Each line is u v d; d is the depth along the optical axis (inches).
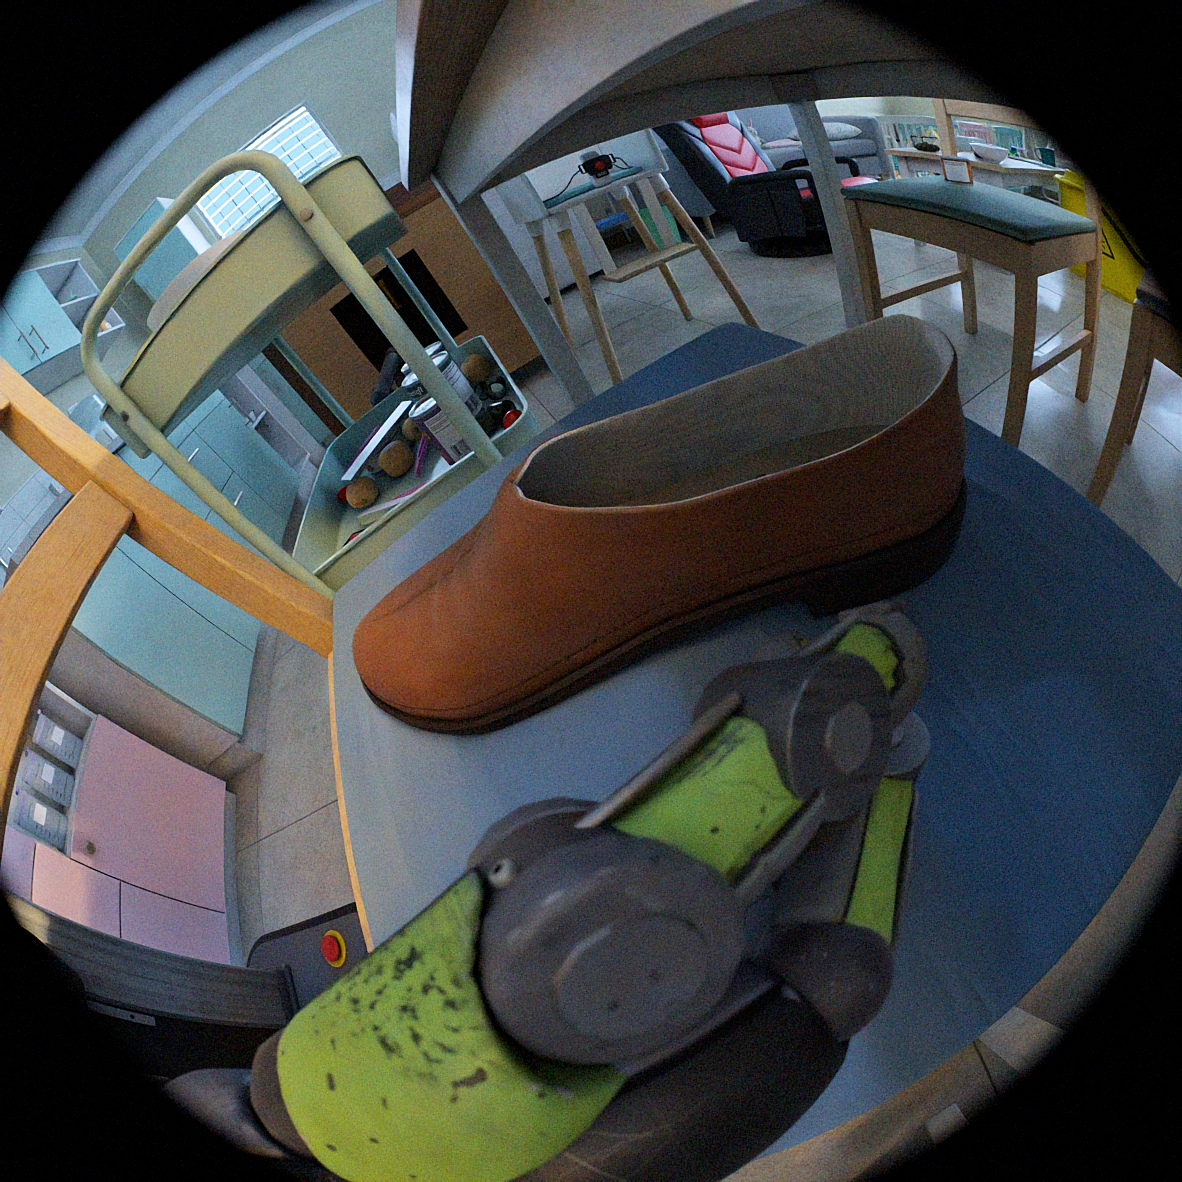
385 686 7.32
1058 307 26.14
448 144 11.43
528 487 7.30
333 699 11.58
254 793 37.39
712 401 5.92
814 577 5.25
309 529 20.71
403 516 16.09
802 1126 2.13
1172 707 2.21
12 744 2.40
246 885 30.58
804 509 4.55
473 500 11.86
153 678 28.93
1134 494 15.03
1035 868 2.75
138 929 16.53
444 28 2.91
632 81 12.01
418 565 11.24
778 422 6.22
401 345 11.40
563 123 16.45
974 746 4.02
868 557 4.93
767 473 6.44
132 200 35.78
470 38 3.66
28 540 16.89
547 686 6.79
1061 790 3.03
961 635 4.79
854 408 5.74
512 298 23.25
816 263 51.06
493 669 6.43
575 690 6.84
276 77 33.28
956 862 3.42
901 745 2.21
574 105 4.96
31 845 10.83
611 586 5.65
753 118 67.16
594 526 5.07
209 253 8.14
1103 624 3.53
